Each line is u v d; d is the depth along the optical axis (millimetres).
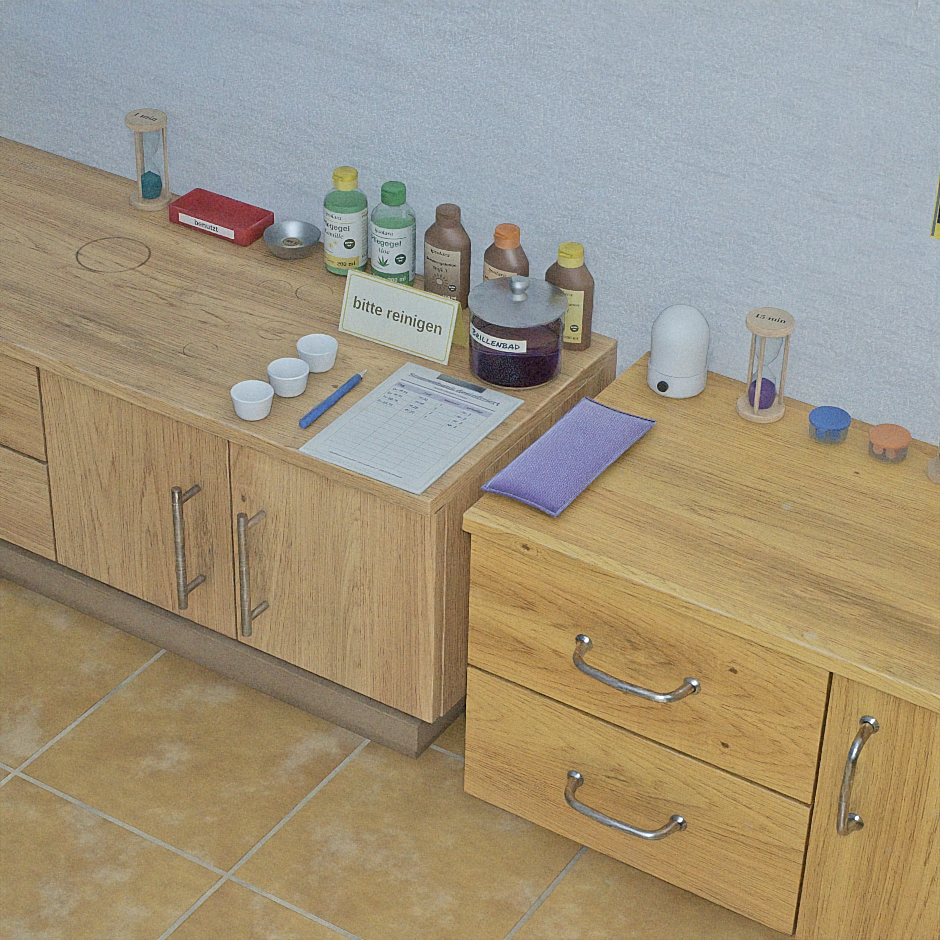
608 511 2373
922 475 2445
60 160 3028
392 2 2619
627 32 2465
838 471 2447
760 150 2443
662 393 2561
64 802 2641
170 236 2857
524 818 2560
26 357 2629
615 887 2547
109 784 2669
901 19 2281
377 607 2527
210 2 2770
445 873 2559
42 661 2857
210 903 2510
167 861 2564
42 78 2991
